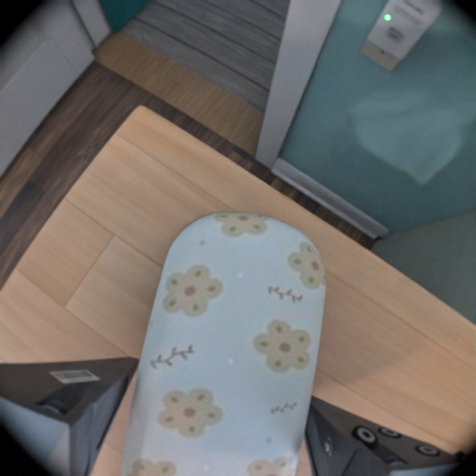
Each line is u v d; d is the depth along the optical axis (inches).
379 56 17.34
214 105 43.71
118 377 3.24
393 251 35.16
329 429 3.32
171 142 5.34
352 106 23.21
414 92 18.34
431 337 5.13
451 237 25.43
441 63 15.23
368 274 5.23
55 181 40.15
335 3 15.33
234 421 3.26
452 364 5.07
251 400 3.32
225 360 3.37
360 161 29.36
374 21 15.52
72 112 42.06
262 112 44.39
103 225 5.00
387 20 13.53
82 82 43.01
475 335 5.20
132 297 4.84
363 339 5.03
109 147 5.24
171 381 3.31
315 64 20.98
